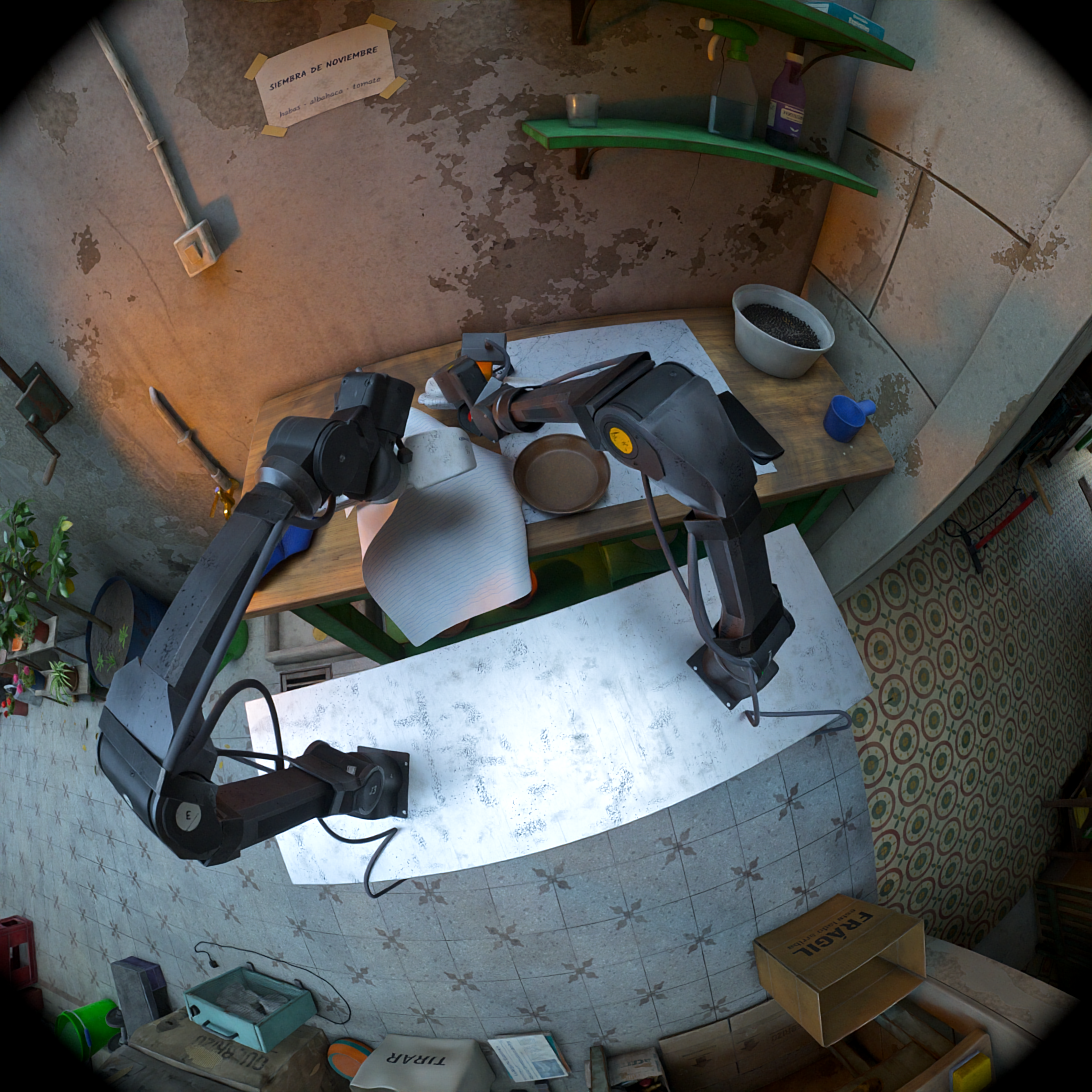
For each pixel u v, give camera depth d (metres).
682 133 0.435
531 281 0.800
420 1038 0.744
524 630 0.620
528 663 0.600
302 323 0.727
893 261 0.557
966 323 0.439
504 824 0.504
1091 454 1.877
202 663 0.201
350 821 0.500
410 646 1.254
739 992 0.824
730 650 0.439
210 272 0.527
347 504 0.473
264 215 0.486
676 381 0.337
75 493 0.757
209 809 0.174
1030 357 0.310
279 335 0.729
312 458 0.284
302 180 0.459
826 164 0.462
